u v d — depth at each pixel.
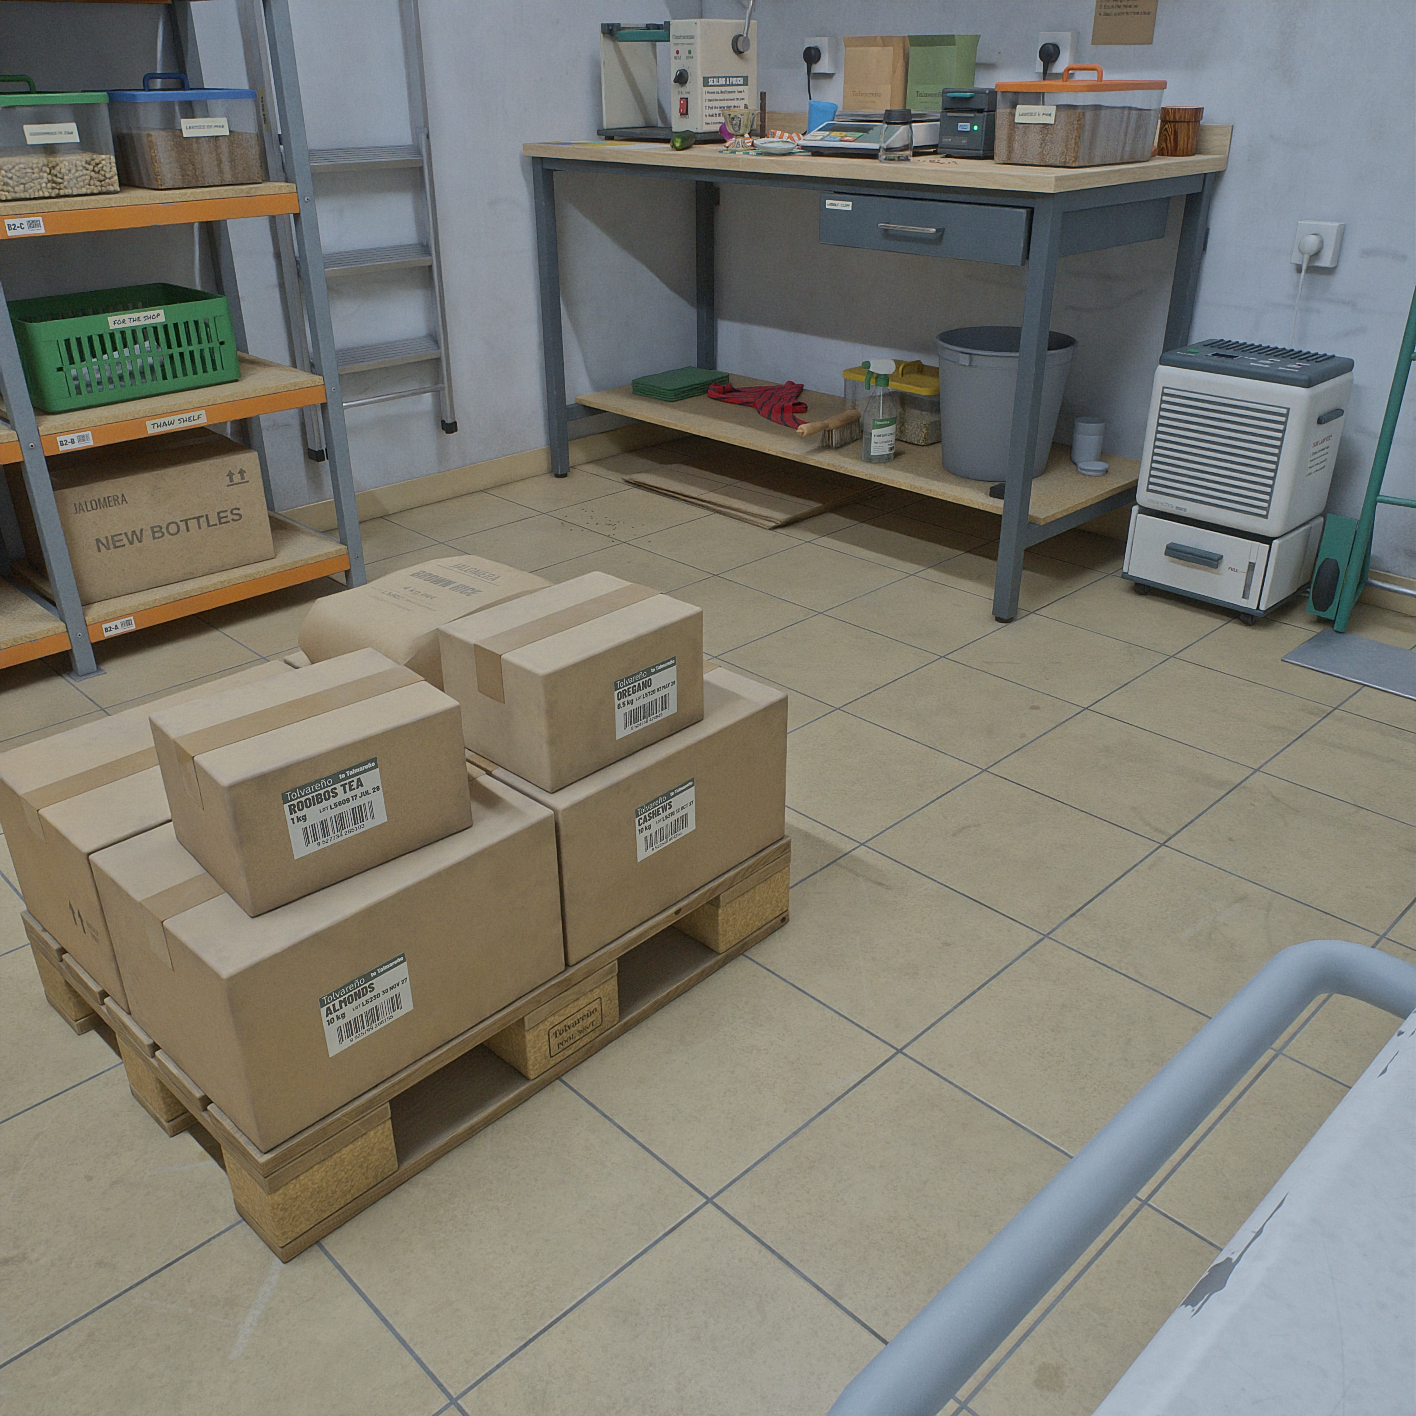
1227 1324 0.278
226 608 2.875
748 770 1.637
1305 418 2.505
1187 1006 1.649
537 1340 1.226
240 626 2.783
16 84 2.544
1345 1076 1.534
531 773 1.438
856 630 2.737
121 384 2.546
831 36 3.369
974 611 2.825
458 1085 1.501
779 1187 1.390
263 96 2.833
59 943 1.551
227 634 2.745
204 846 1.270
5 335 2.261
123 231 2.769
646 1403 1.168
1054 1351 1.212
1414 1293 0.284
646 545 3.225
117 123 2.693
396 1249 1.321
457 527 3.361
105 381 2.472
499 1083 1.504
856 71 3.073
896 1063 1.560
